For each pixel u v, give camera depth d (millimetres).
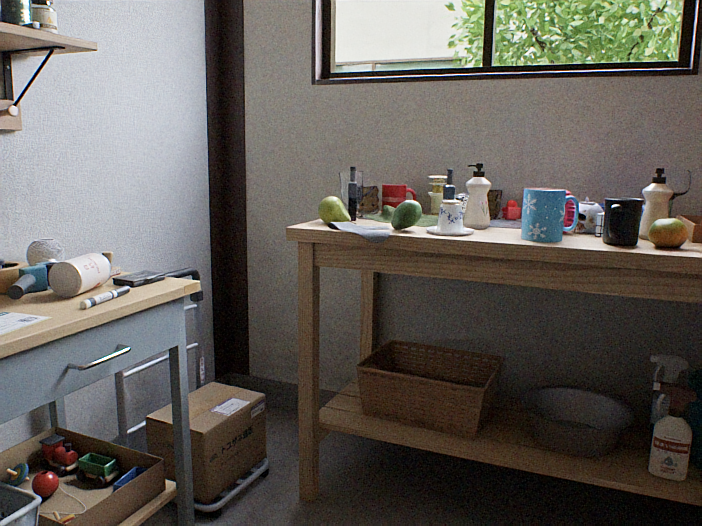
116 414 1826
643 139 1667
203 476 1602
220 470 1657
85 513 1181
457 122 1868
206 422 1637
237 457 1728
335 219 1613
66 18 1526
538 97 1760
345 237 1487
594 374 1832
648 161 1671
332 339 2183
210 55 2097
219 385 1898
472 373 1849
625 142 1687
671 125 1632
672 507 1692
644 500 1728
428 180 1937
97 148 1666
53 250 1419
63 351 1021
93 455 1465
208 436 1593
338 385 2206
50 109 1509
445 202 1450
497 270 1387
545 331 1870
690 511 1672
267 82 2109
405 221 1477
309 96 2054
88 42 1330
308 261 1574
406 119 1932
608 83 1678
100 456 1457
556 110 1746
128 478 1383
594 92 1697
